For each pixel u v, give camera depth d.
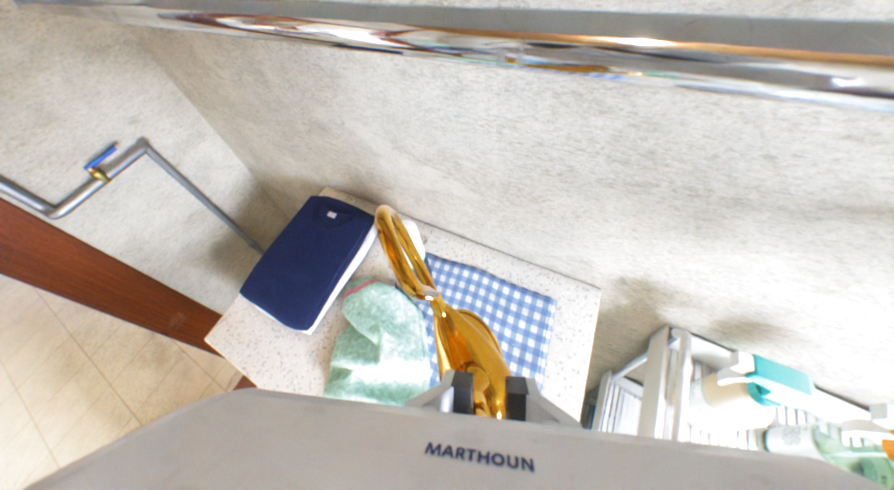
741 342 0.464
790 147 0.258
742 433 0.473
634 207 0.381
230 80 0.663
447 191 0.560
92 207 0.751
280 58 0.518
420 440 0.074
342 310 0.583
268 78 0.582
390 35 0.109
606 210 0.407
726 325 0.453
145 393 1.442
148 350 1.571
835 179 0.258
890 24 0.059
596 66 0.083
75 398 1.487
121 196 0.795
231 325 0.624
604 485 0.061
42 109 0.646
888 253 0.279
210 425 0.077
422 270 0.175
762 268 0.354
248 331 0.610
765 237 0.326
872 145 0.232
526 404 0.113
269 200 1.194
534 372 0.482
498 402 0.162
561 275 0.568
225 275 1.107
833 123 0.234
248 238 1.124
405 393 0.488
